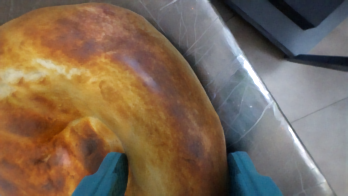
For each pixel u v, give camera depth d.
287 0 0.581
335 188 0.932
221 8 0.863
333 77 0.808
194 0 0.111
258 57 0.873
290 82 0.862
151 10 0.120
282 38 0.697
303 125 0.896
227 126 0.127
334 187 0.932
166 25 0.120
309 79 0.837
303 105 0.873
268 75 0.881
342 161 0.889
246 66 0.113
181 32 0.119
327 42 0.781
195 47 0.119
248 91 0.117
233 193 0.106
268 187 0.083
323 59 0.500
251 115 0.120
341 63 0.415
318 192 0.121
